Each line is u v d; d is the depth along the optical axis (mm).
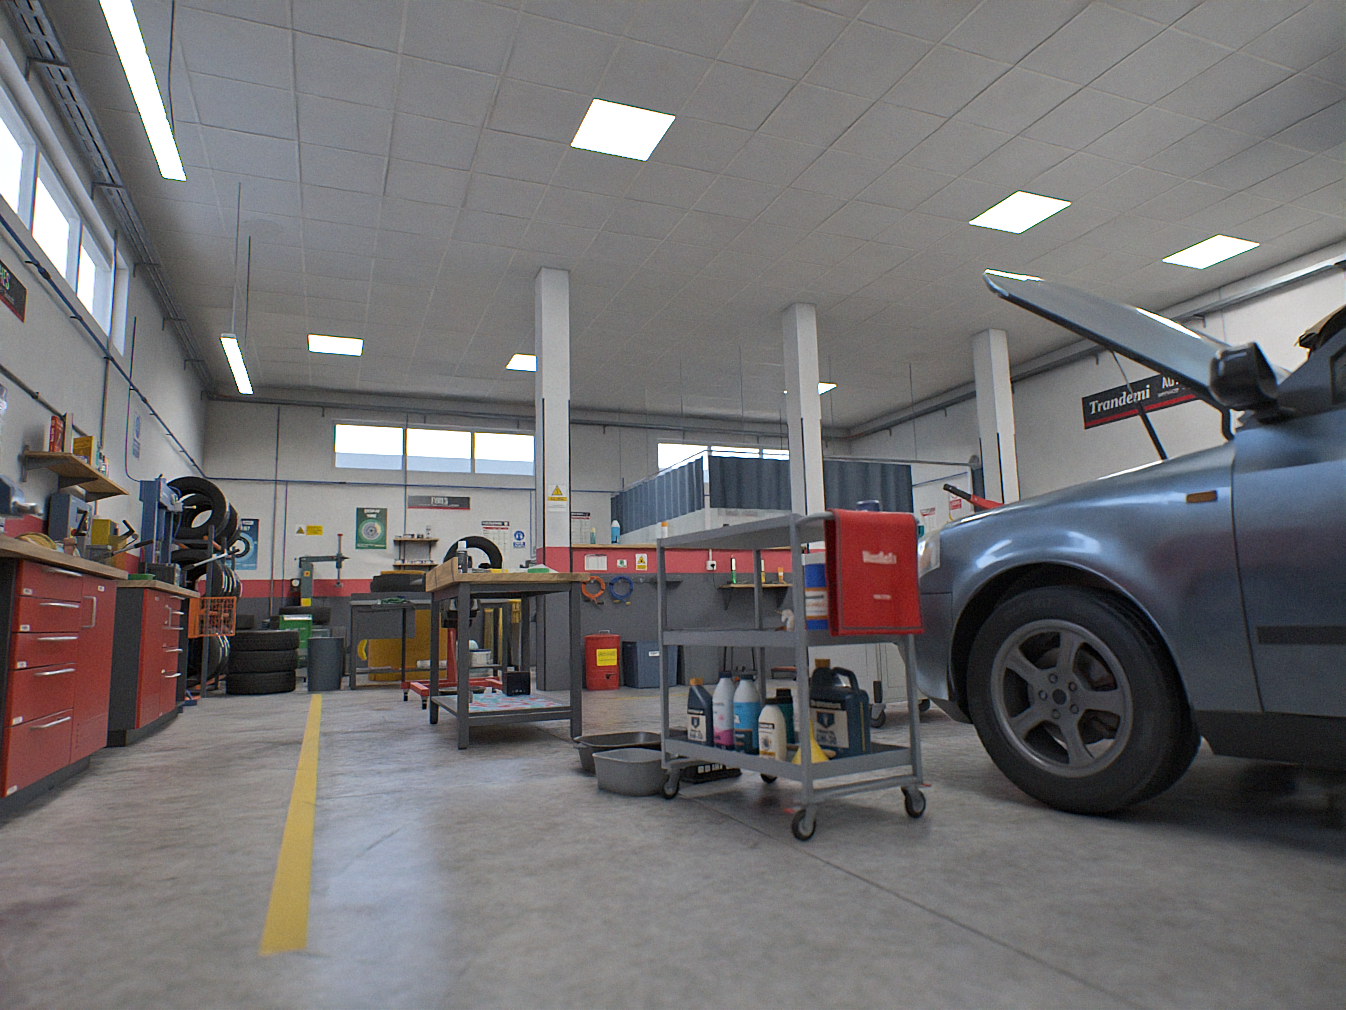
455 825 2549
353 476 12075
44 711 3021
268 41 4891
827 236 7597
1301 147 6327
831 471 10734
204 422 11376
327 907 1828
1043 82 5466
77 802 3060
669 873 2007
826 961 1471
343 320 9328
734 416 14263
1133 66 5327
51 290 5106
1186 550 2221
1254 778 2922
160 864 2206
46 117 4929
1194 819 2382
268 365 10848
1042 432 11272
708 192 6757
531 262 7976
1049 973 1398
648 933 1625
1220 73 5422
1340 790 2699
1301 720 2020
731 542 2857
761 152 6197
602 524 13400
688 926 1657
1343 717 1956
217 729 5250
